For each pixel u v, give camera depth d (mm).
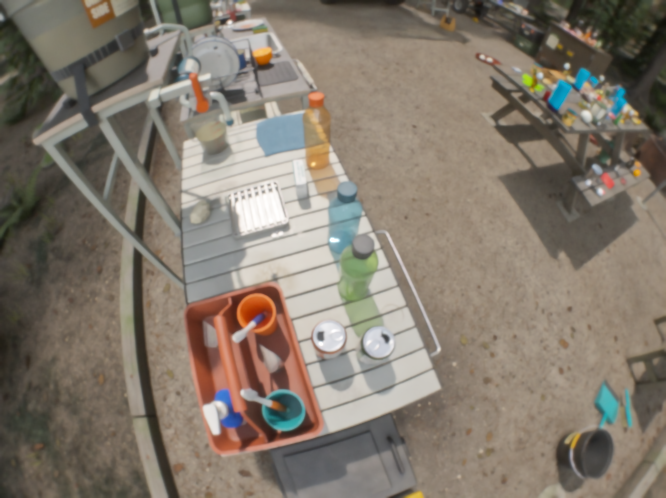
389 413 684
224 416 379
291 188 783
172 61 455
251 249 685
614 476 778
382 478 578
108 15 275
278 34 3369
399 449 627
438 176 1905
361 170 1900
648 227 1793
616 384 1092
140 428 958
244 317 533
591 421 1005
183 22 888
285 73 1039
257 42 1373
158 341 1290
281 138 886
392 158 1977
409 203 1772
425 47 3259
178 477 931
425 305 1437
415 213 1734
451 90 2593
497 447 1026
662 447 728
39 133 322
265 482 970
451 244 1627
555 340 1300
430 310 1423
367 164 1937
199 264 661
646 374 1081
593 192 1351
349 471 591
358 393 524
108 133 408
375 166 1929
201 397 445
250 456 1035
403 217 1716
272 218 726
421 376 539
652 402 965
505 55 3589
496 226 1704
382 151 2012
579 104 1382
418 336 585
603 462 722
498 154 2086
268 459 1034
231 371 380
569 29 2724
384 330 483
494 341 1324
